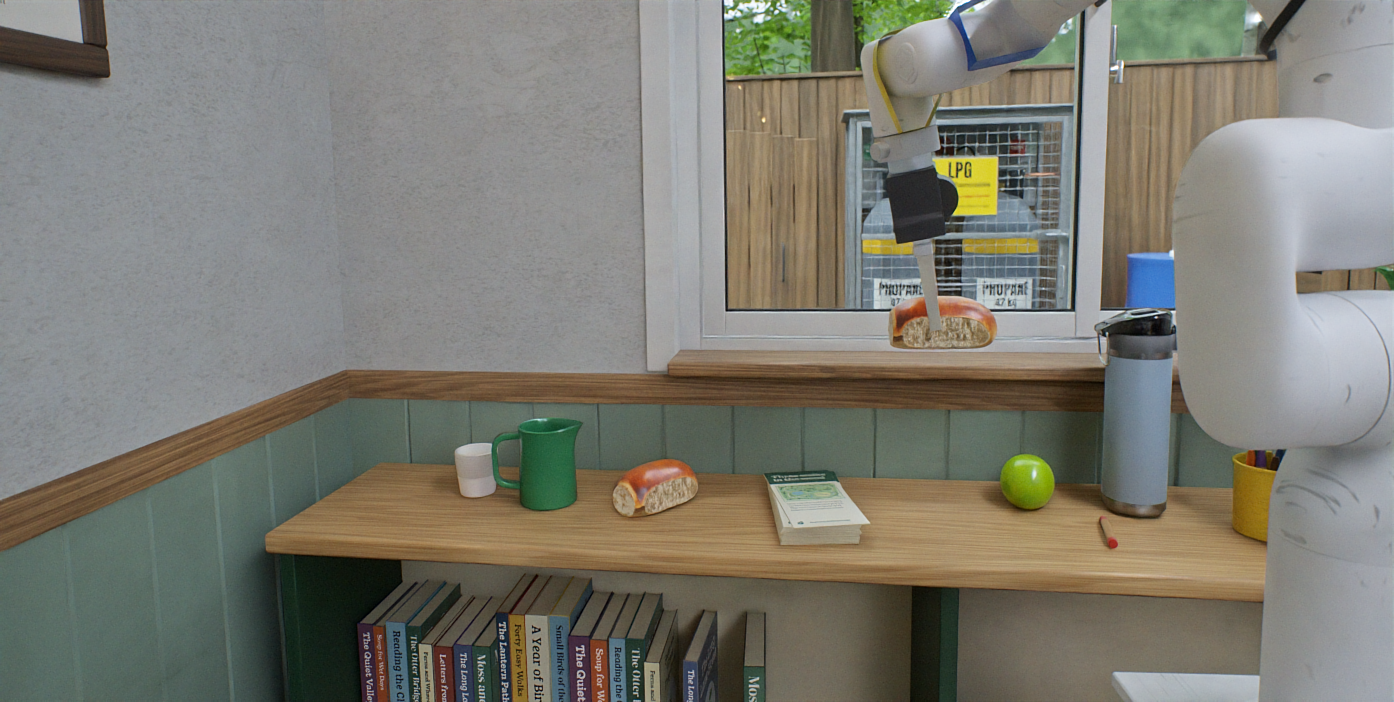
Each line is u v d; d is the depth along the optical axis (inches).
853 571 39.72
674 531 43.79
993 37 36.45
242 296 46.24
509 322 54.39
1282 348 20.20
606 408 53.85
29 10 33.17
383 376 55.88
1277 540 23.29
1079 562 39.10
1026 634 50.81
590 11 51.38
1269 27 22.90
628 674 48.39
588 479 52.11
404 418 56.06
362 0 53.48
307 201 52.21
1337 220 20.50
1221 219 21.28
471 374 54.98
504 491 50.23
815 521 42.09
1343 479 22.00
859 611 52.22
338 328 55.64
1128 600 49.67
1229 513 44.56
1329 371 20.27
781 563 40.21
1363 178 20.43
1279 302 20.21
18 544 33.11
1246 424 20.98
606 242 52.83
